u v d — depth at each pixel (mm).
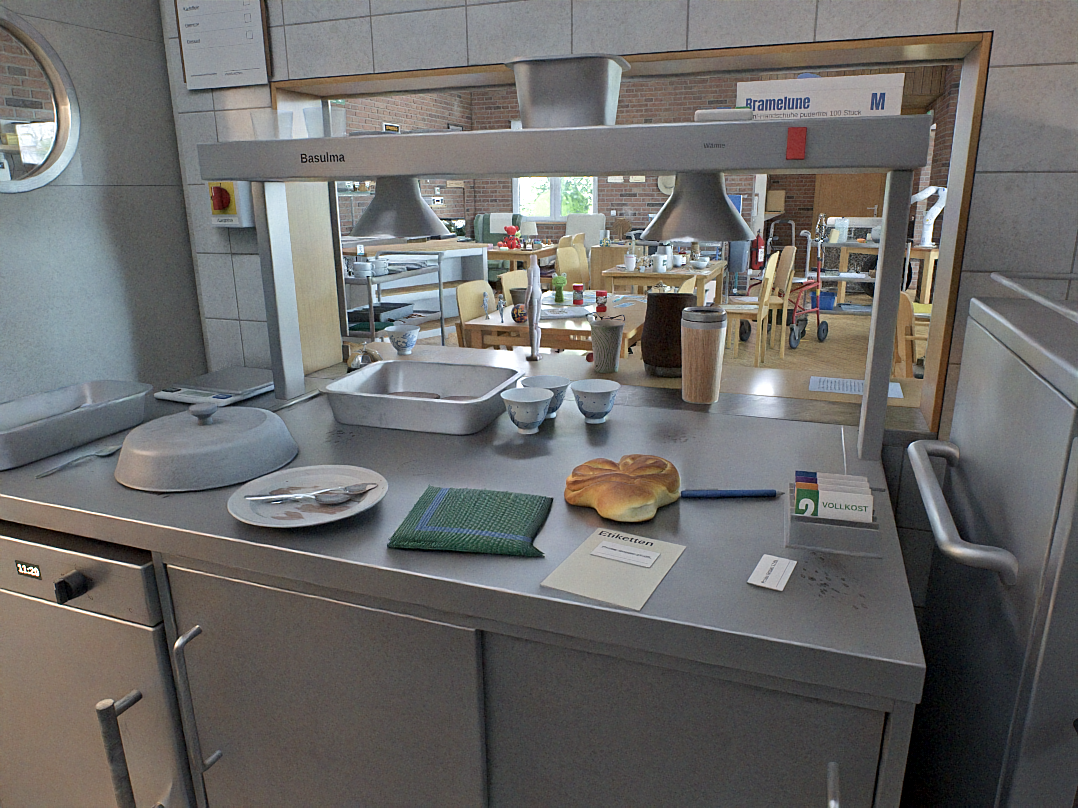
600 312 3684
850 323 7542
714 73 1348
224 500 980
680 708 769
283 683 938
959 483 1058
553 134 1003
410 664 854
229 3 1457
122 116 1516
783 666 670
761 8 1153
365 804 945
